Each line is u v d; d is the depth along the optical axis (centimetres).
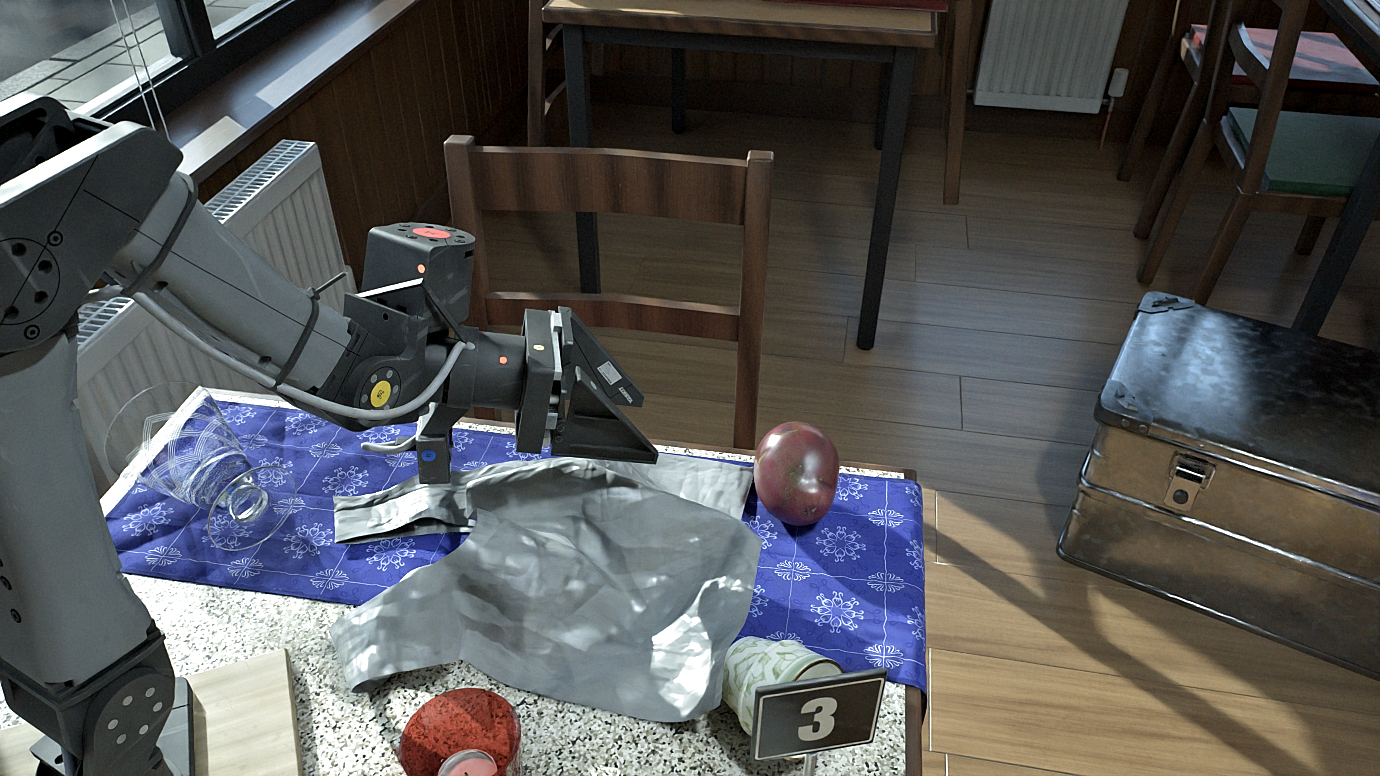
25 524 47.5
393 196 246.9
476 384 72.3
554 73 343.2
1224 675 161.2
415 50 249.5
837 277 256.6
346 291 206.2
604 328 238.1
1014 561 180.3
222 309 53.6
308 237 188.3
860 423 210.7
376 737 68.5
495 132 306.4
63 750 56.9
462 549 72.6
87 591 51.5
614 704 70.2
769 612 77.1
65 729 52.8
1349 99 240.7
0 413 44.5
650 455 75.9
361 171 229.5
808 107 333.8
